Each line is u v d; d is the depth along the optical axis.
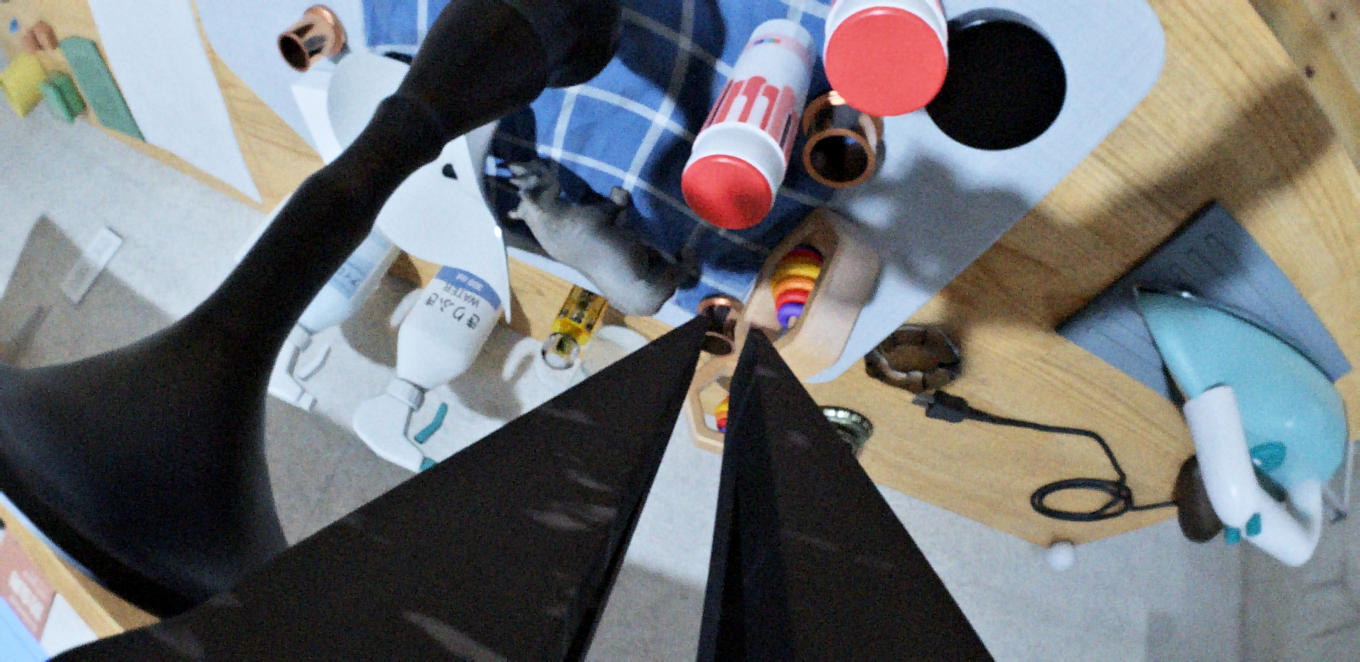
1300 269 0.184
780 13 0.199
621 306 0.311
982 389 0.409
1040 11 0.154
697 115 0.258
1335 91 0.442
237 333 0.077
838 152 0.237
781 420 0.050
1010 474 0.507
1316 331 0.197
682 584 0.527
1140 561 0.680
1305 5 0.382
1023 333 0.340
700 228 0.326
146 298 0.499
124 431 0.051
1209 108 0.163
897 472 0.588
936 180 0.239
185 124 0.474
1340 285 0.168
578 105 0.275
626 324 0.516
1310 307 0.192
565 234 0.290
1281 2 0.423
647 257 0.311
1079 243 0.263
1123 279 0.263
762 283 0.309
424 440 0.447
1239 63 0.137
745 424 0.057
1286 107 0.132
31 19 0.348
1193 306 0.233
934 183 0.241
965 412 0.422
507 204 0.367
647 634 0.494
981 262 0.307
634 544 0.536
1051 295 0.303
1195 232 0.212
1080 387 0.360
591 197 0.328
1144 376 0.313
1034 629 0.584
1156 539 0.712
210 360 0.071
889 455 0.560
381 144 0.105
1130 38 0.143
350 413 0.521
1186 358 0.225
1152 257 0.240
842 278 0.231
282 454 0.479
